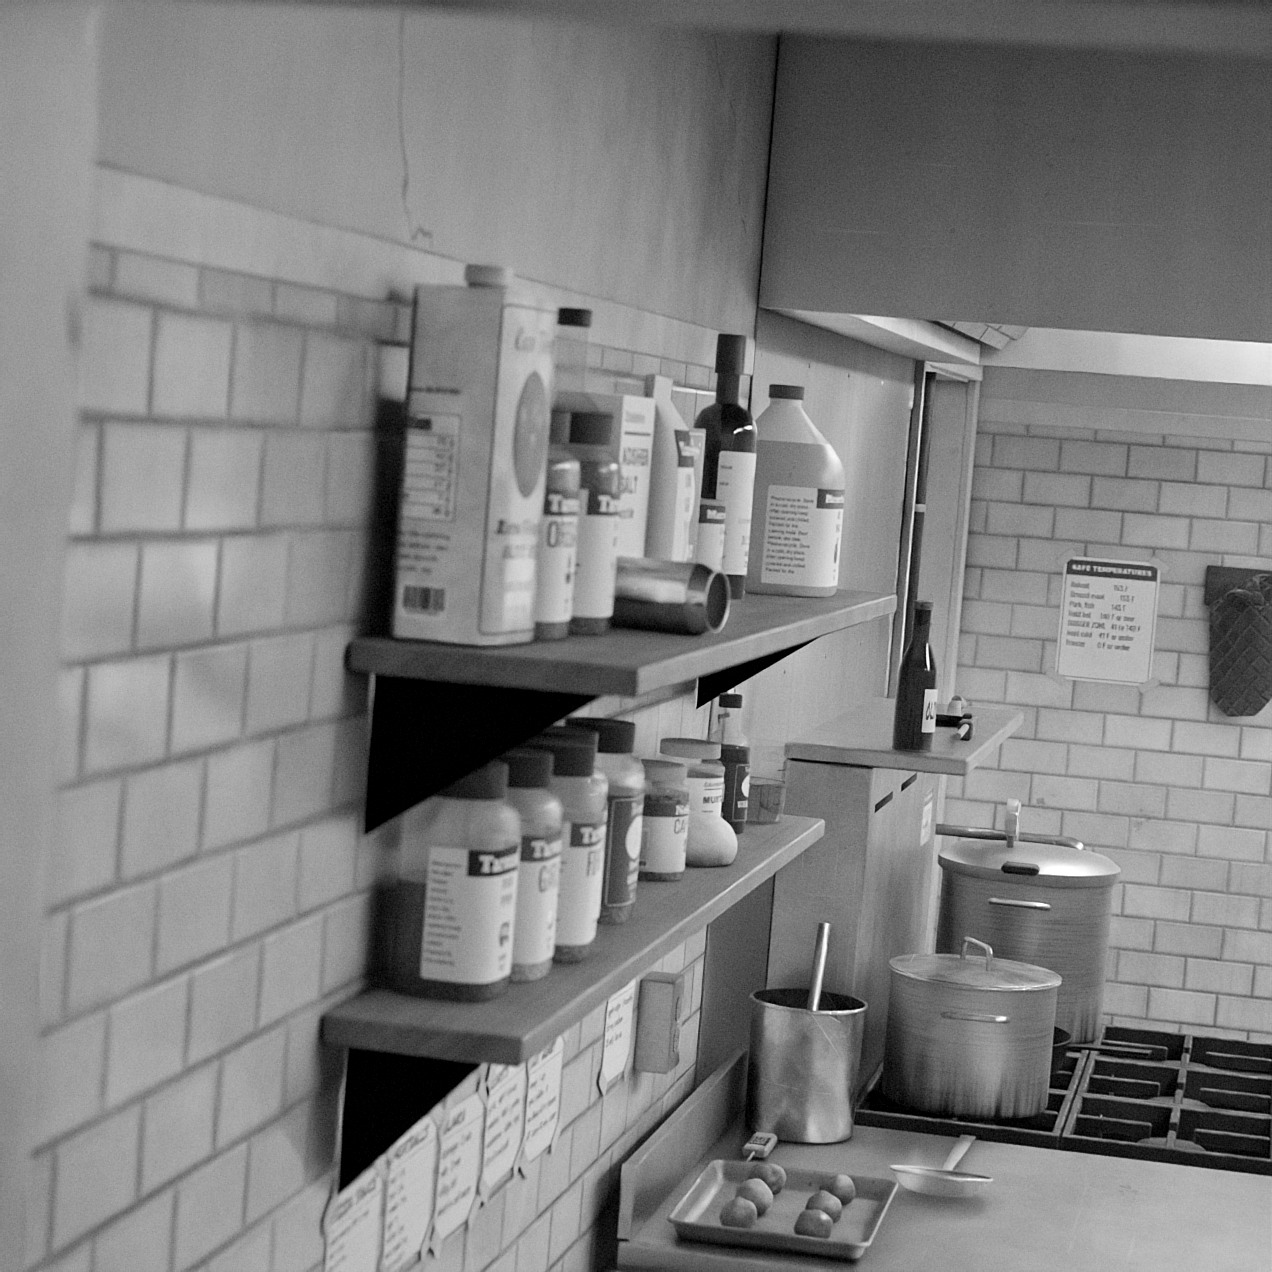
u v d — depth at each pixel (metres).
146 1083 2.058
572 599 2.662
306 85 2.197
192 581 2.058
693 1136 3.908
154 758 2.018
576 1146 3.440
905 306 4.044
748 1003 4.529
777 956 4.293
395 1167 2.690
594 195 3.108
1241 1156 4.185
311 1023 2.413
